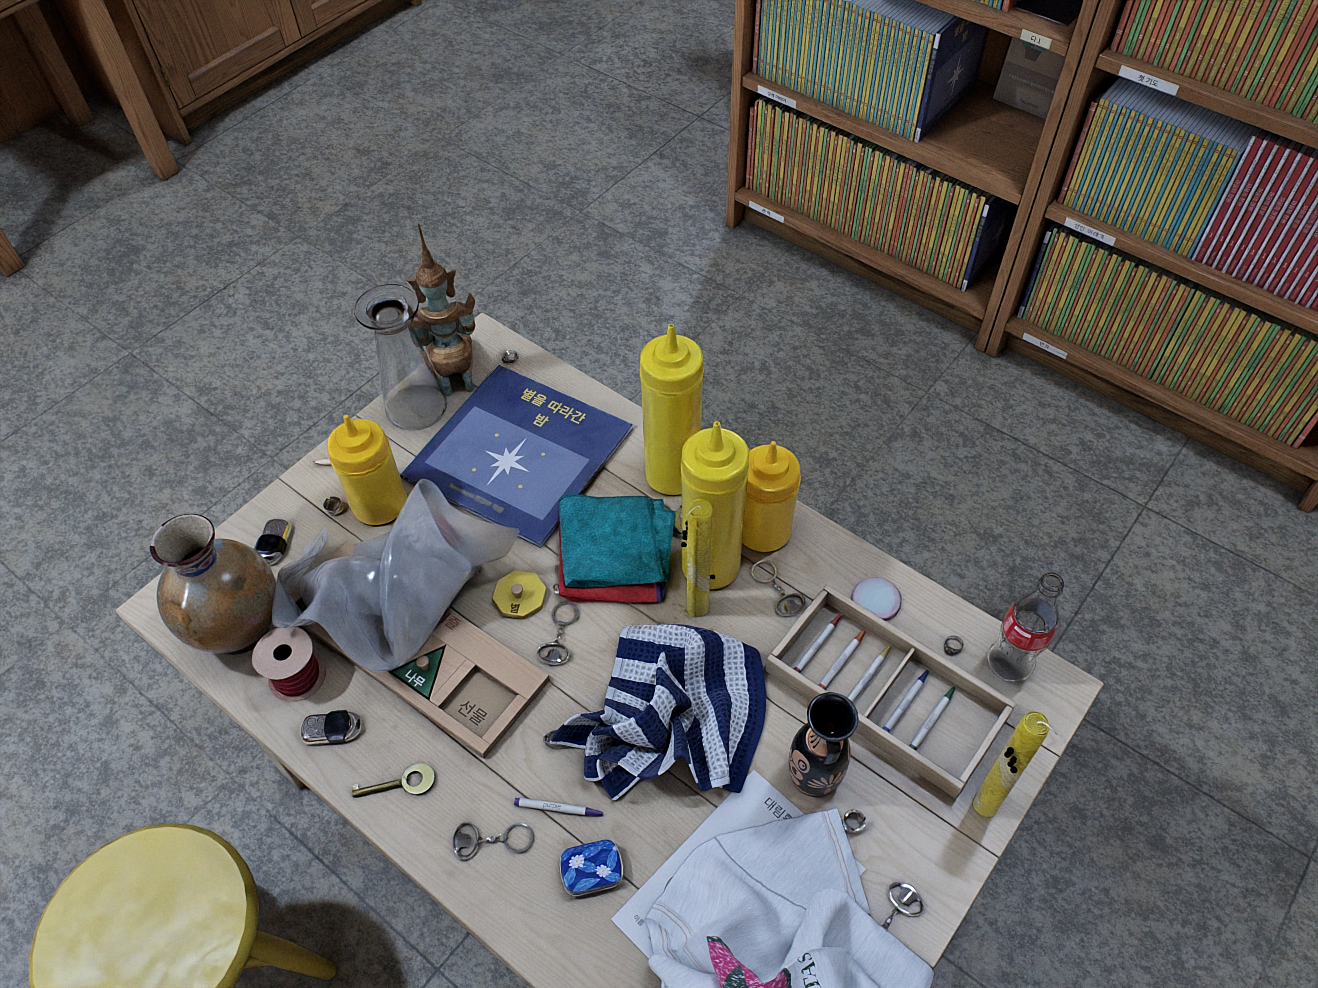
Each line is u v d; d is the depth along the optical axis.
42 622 1.859
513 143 2.632
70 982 1.243
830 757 1.030
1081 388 2.136
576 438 1.401
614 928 1.049
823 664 1.207
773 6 2.000
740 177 2.338
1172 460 2.027
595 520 1.304
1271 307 1.740
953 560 1.904
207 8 2.521
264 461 2.060
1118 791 1.653
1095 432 2.070
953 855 1.085
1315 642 1.797
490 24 2.946
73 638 1.839
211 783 1.683
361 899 1.575
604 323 2.264
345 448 1.233
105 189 2.552
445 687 1.190
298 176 2.570
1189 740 1.699
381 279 2.354
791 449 2.057
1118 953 1.515
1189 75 1.608
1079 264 1.944
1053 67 1.967
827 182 2.201
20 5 2.129
